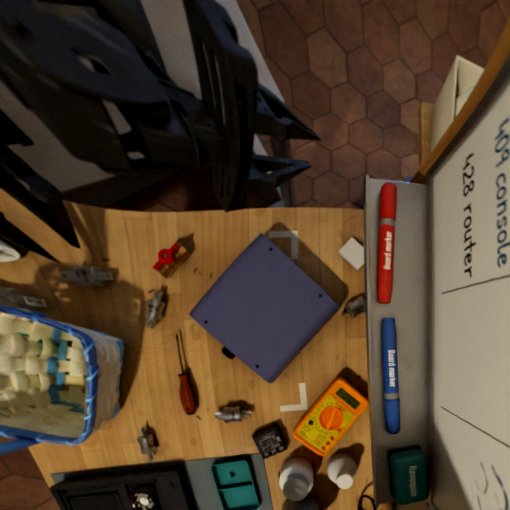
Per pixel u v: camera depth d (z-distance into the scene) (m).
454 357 0.300
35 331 0.357
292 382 0.543
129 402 0.457
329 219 0.484
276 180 0.303
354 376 0.575
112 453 0.466
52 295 0.381
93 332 0.371
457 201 0.252
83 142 0.189
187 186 0.943
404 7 0.993
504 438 0.230
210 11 0.185
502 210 0.194
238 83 0.199
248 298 0.433
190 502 0.523
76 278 0.366
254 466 0.559
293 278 0.446
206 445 0.522
